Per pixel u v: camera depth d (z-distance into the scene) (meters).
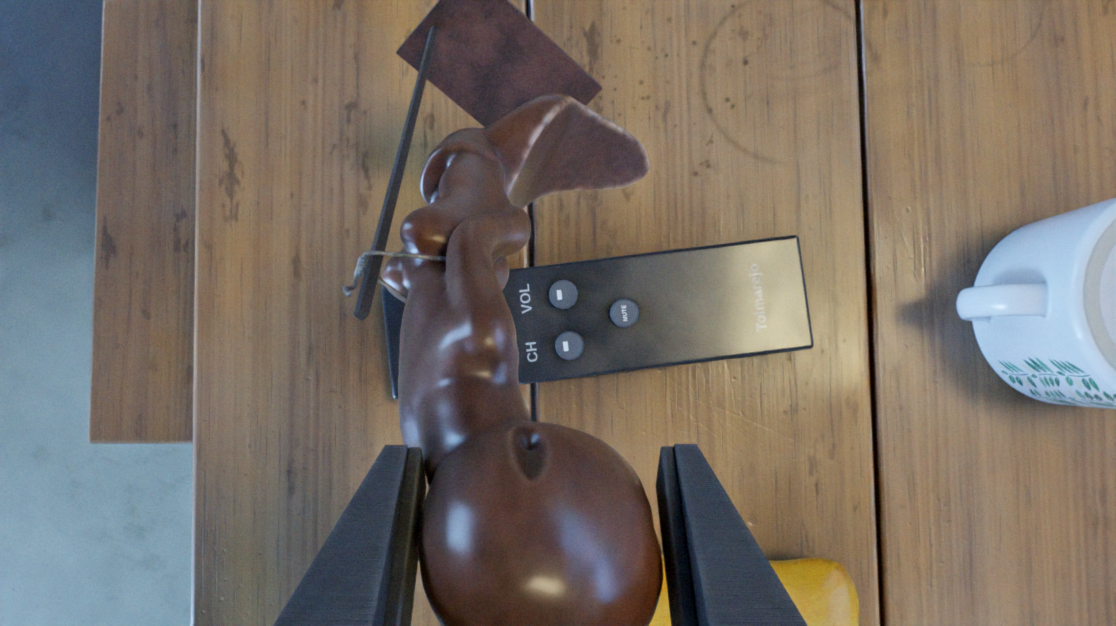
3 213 1.187
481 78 0.310
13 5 1.206
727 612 0.108
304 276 0.430
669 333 0.407
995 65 0.439
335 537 0.117
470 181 0.192
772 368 0.428
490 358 0.138
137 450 1.166
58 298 1.179
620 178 0.275
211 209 0.432
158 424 0.722
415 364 0.144
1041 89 0.438
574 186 0.270
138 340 0.727
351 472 0.424
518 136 0.221
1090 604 0.421
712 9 0.440
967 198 0.434
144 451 1.166
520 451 0.124
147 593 1.153
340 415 0.425
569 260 0.431
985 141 0.436
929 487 0.424
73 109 1.197
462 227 0.162
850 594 0.380
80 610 1.151
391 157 0.434
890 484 0.424
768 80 0.438
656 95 0.437
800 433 0.426
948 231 0.433
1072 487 0.425
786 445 0.425
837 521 0.423
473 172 0.196
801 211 0.433
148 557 1.156
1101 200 0.434
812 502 0.424
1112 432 0.426
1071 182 0.435
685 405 0.426
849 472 0.425
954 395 0.427
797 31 0.439
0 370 1.172
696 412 0.426
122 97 0.741
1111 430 0.426
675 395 0.427
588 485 0.120
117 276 0.730
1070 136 0.436
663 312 0.407
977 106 0.437
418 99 0.240
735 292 0.408
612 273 0.409
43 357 1.174
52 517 1.159
